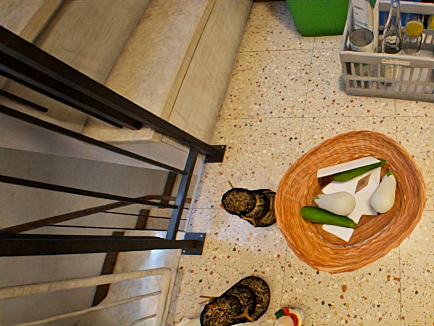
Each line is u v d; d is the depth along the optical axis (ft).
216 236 1.838
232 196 1.410
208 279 1.732
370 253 1.513
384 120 2.161
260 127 2.162
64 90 1.068
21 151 3.773
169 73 1.677
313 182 1.853
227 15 2.277
